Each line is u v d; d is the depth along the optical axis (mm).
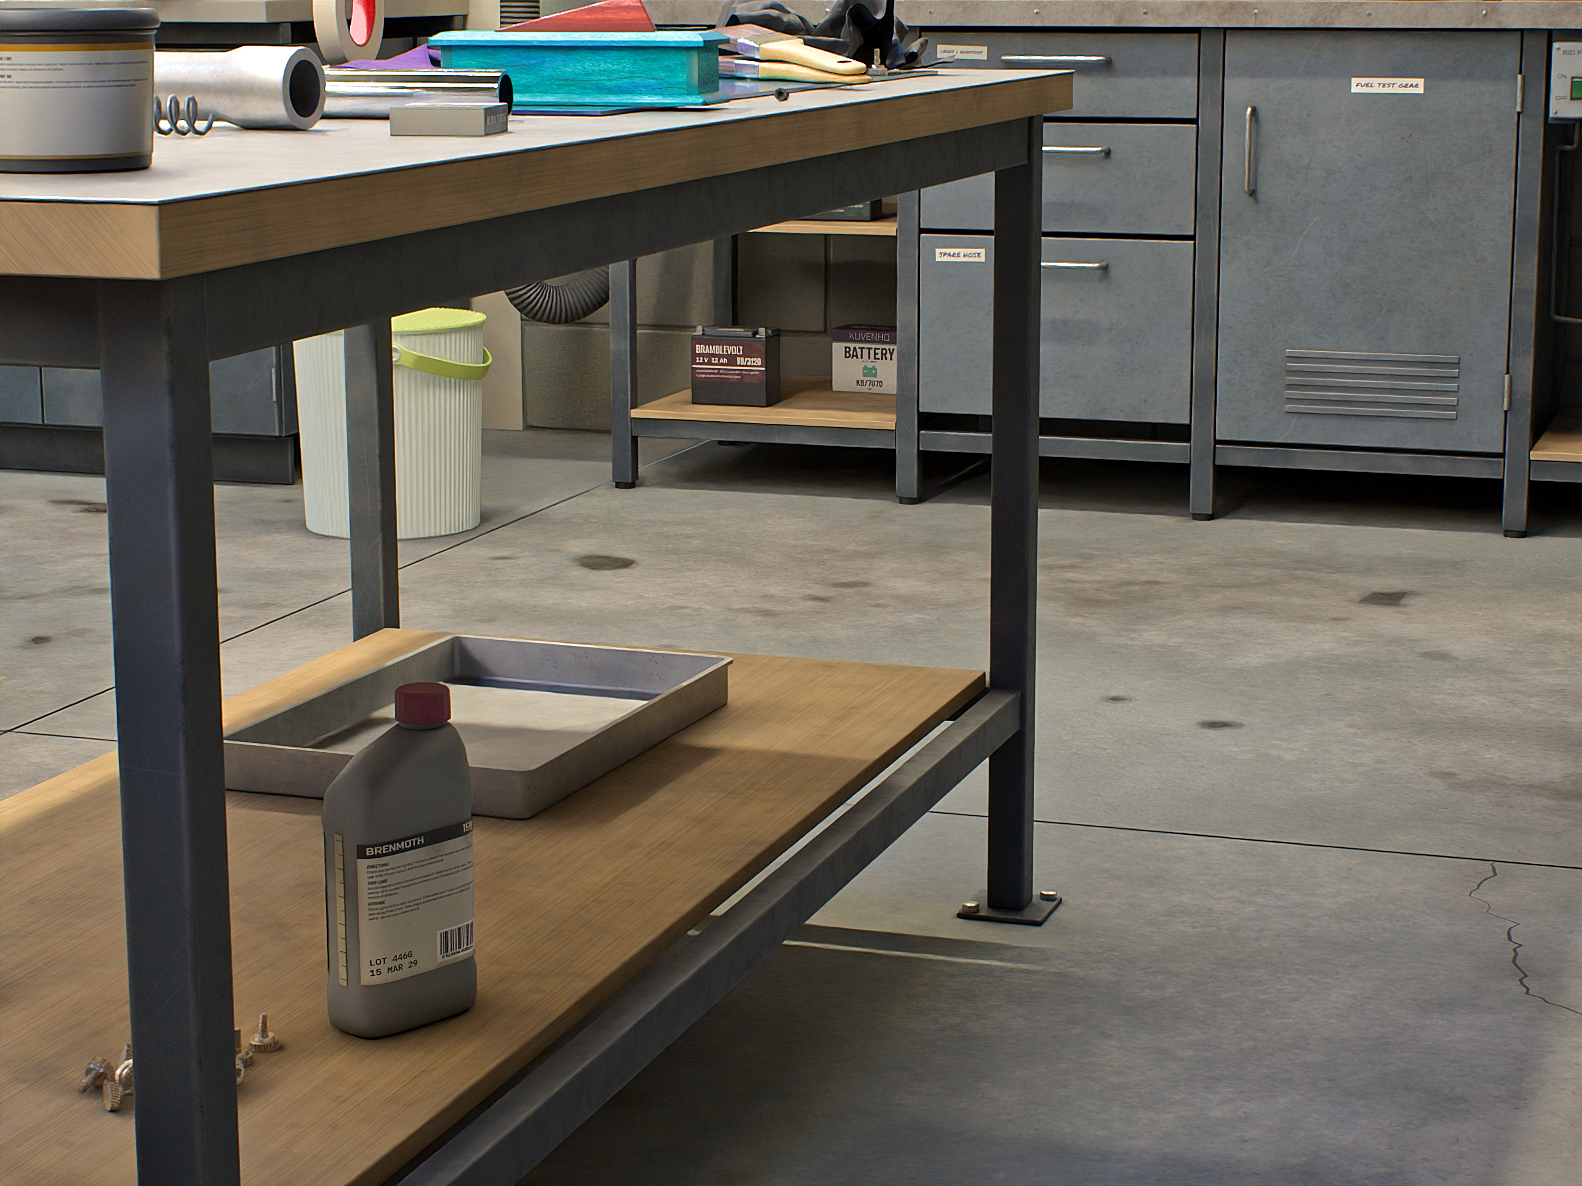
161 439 1526
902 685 3125
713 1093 2728
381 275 1740
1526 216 5226
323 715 2902
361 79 2176
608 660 3090
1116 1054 2822
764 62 2768
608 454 6258
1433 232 5280
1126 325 5480
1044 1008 2947
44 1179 1862
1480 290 5273
